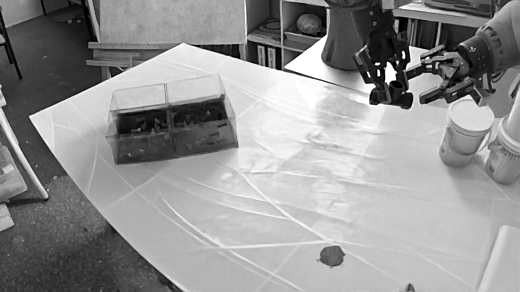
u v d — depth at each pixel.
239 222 0.511
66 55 3.390
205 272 0.398
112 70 2.943
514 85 0.622
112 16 1.868
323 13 2.280
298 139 0.734
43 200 1.332
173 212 0.553
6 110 2.266
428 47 1.638
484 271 0.196
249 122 0.839
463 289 0.191
